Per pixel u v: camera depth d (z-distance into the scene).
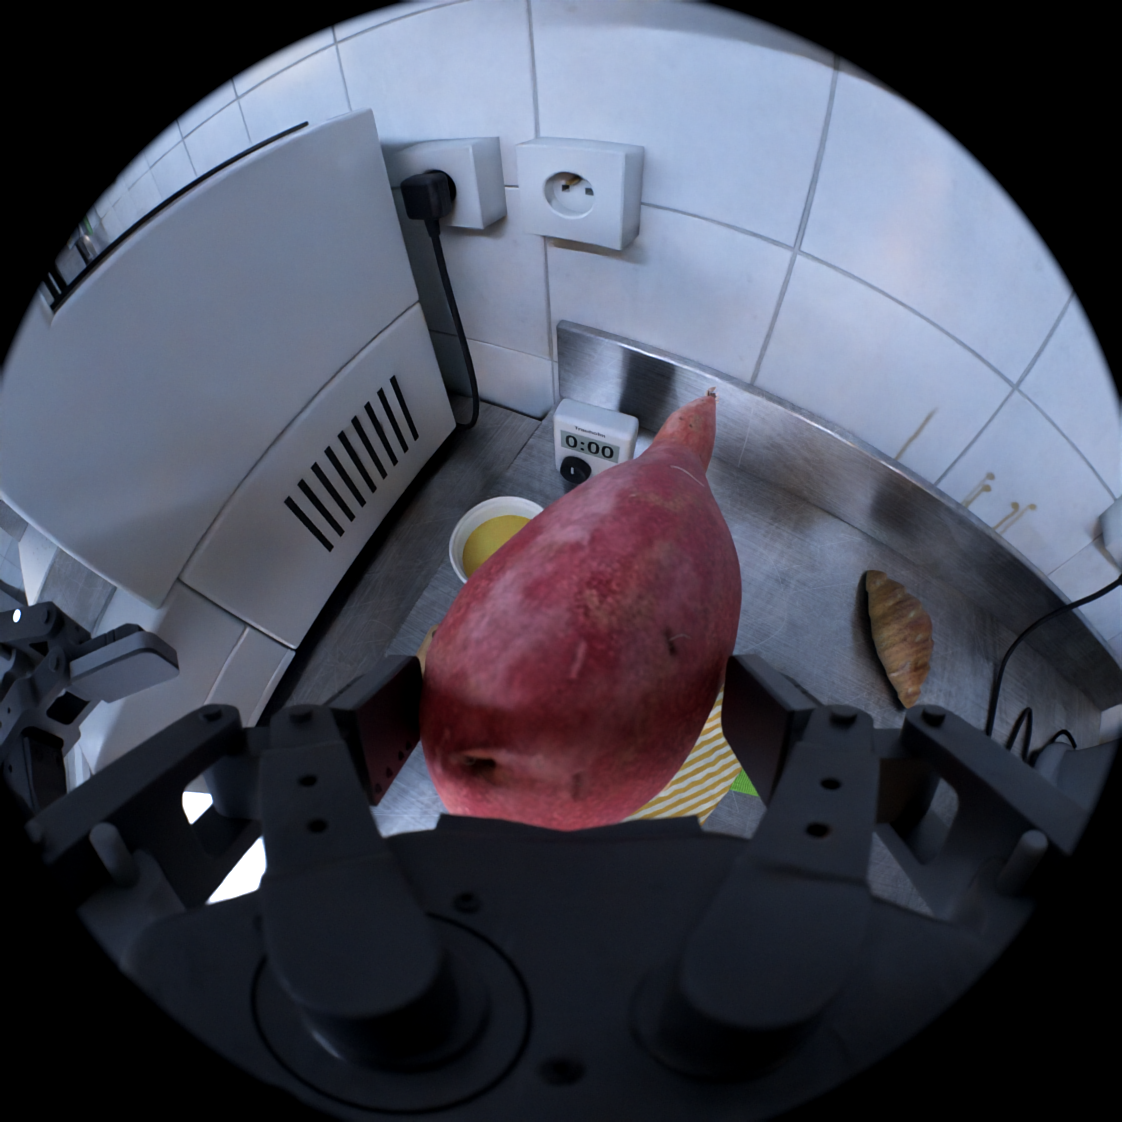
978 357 0.194
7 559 0.984
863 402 0.300
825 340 0.277
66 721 0.075
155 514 0.208
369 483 0.416
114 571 0.186
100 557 0.173
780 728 0.074
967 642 0.344
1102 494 0.156
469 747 0.085
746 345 0.325
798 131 0.144
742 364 0.344
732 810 0.307
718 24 0.089
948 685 0.329
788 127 0.145
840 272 0.222
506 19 0.121
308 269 0.229
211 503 0.252
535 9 0.109
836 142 0.135
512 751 0.082
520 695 0.084
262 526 0.309
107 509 0.169
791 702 0.075
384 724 0.088
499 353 0.483
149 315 0.142
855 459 0.338
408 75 0.181
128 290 0.119
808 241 0.215
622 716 0.085
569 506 0.116
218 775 0.059
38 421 0.099
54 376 0.099
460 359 0.522
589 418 0.364
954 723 0.053
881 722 0.324
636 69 0.147
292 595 0.374
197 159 0.272
